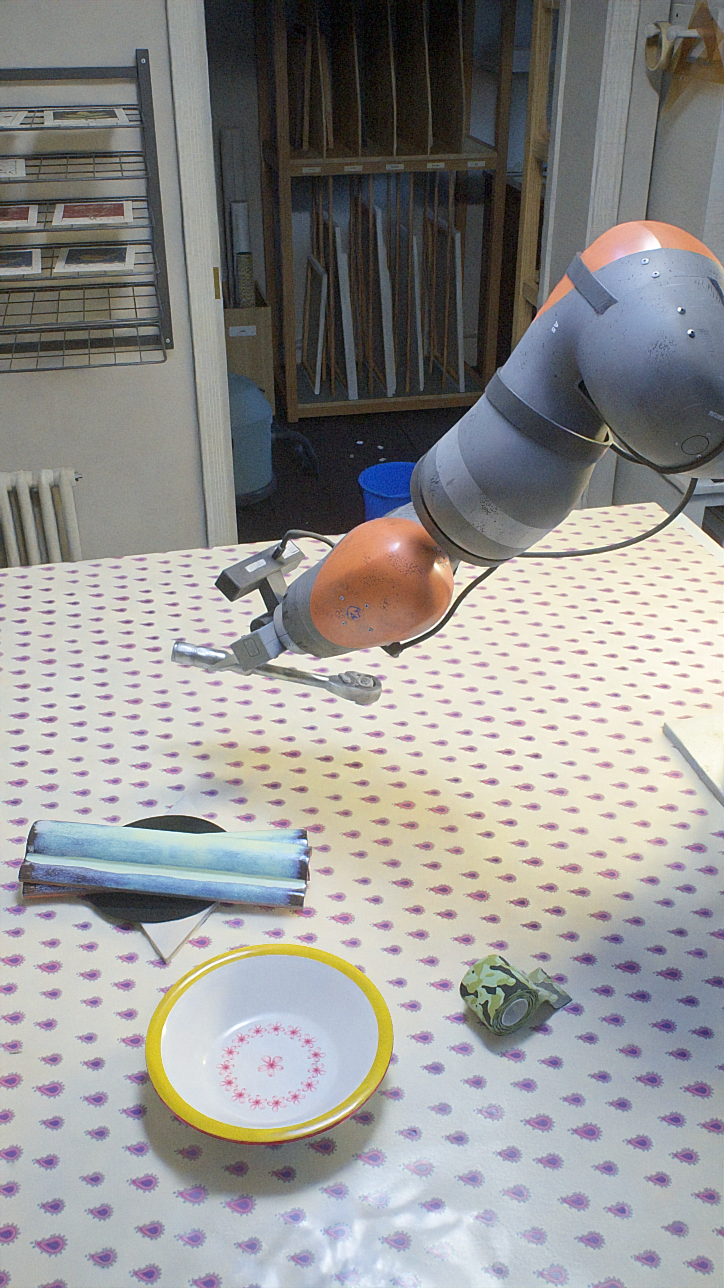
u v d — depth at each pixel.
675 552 1.960
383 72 4.482
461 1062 1.064
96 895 1.239
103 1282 0.890
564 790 1.407
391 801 1.390
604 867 1.289
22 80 2.242
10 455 2.627
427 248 5.145
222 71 4.739
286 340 4.736
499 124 4.473
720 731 1.484
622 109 2.486
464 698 1.581
